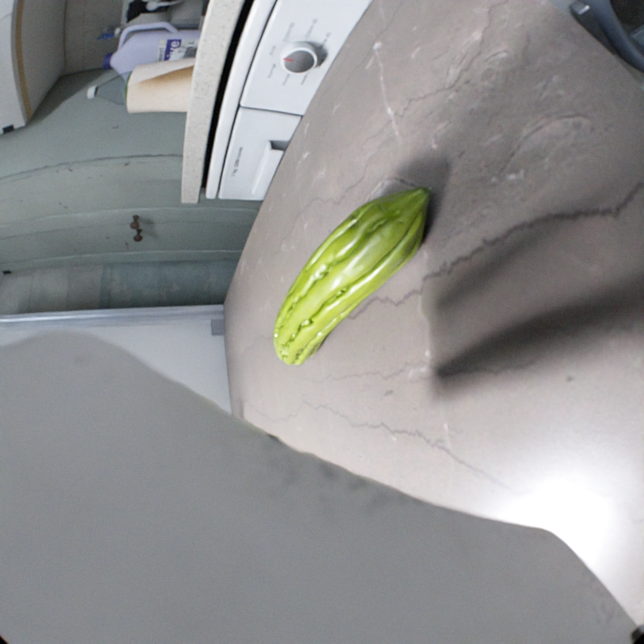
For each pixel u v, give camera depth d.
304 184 0.245
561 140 0.059
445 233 0.112
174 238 0.933
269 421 0.392
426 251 0.123
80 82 0.510
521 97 0.066
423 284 0.126
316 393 0.238
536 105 0.062
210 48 0.242
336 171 0.192
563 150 0.059
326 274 0.137
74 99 0.496
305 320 0.163
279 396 0.338
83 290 0.924
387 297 0.150
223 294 1.148
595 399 0.057
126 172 0.566
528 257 0.079
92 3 0.268
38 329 0.607
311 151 0.229
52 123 0.458
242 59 0.270
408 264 0.134
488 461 0.092
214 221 0.875
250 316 0.467
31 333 0.594
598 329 0.057
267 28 0.230
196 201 0.554
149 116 0.583
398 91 0.124
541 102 0.060
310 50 0.257
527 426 0.078
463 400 0.106
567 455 0.063
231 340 0.693
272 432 0.381
